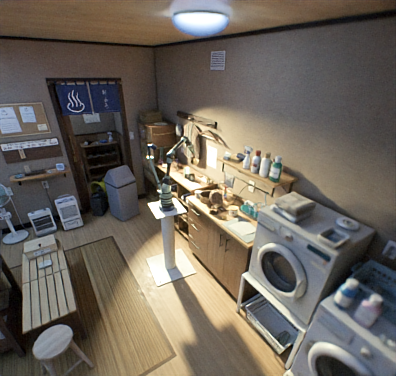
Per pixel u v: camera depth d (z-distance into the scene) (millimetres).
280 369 1976
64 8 1329
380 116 1405
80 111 3273
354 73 1456
